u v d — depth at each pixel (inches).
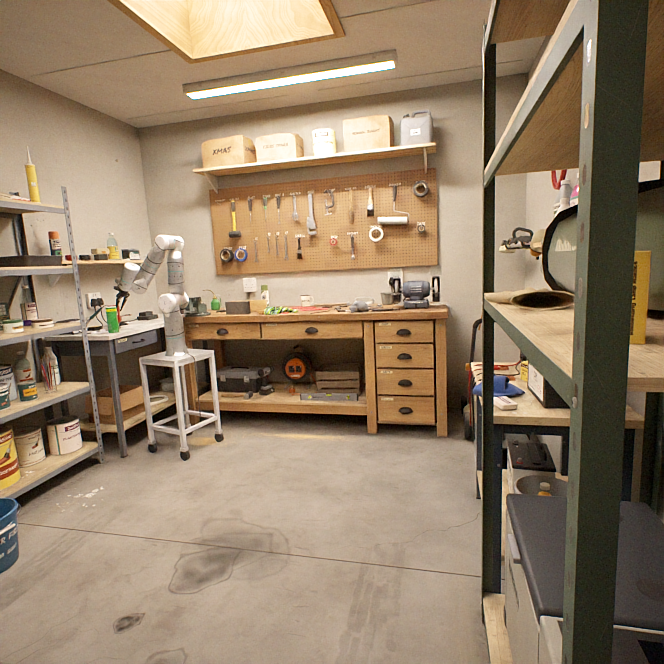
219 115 146.37
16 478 95.17
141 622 62.24
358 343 148.85
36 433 104.19
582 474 16.18
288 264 148.93
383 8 89.11
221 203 150.96
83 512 91.97
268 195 146.61
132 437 132.63
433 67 117.86
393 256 140.29
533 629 36.83
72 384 111.50
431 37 101.79
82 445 113.64
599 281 15.00
